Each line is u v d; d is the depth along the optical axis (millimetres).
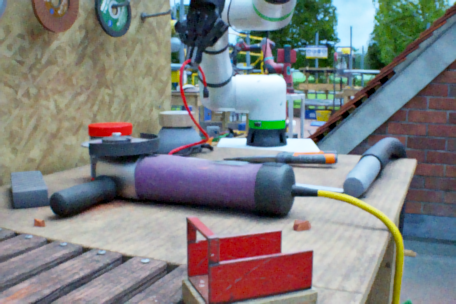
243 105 1768
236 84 1756
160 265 470
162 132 1136
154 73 1222
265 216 637
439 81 2621
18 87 826
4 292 397
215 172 650
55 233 559
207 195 653
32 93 858
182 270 456
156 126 1247
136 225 596
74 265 464
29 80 849
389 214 640
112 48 1062
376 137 2809
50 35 887
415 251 2751
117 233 564
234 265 342
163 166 678
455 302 2083
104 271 473
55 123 918
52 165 917
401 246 564
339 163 1021
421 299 2134
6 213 637
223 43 1544
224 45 1556
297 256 359
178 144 1118
